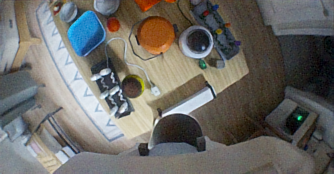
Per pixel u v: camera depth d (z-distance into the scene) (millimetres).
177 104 525
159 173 67
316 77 1214
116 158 89
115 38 453
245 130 1489
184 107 510
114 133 1466
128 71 499
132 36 457
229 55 471
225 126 1450
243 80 1264
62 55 1162
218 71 498
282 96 1336
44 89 1295
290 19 600
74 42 451
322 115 519
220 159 69
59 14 369
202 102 503
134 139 1496
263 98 1338
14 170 729
